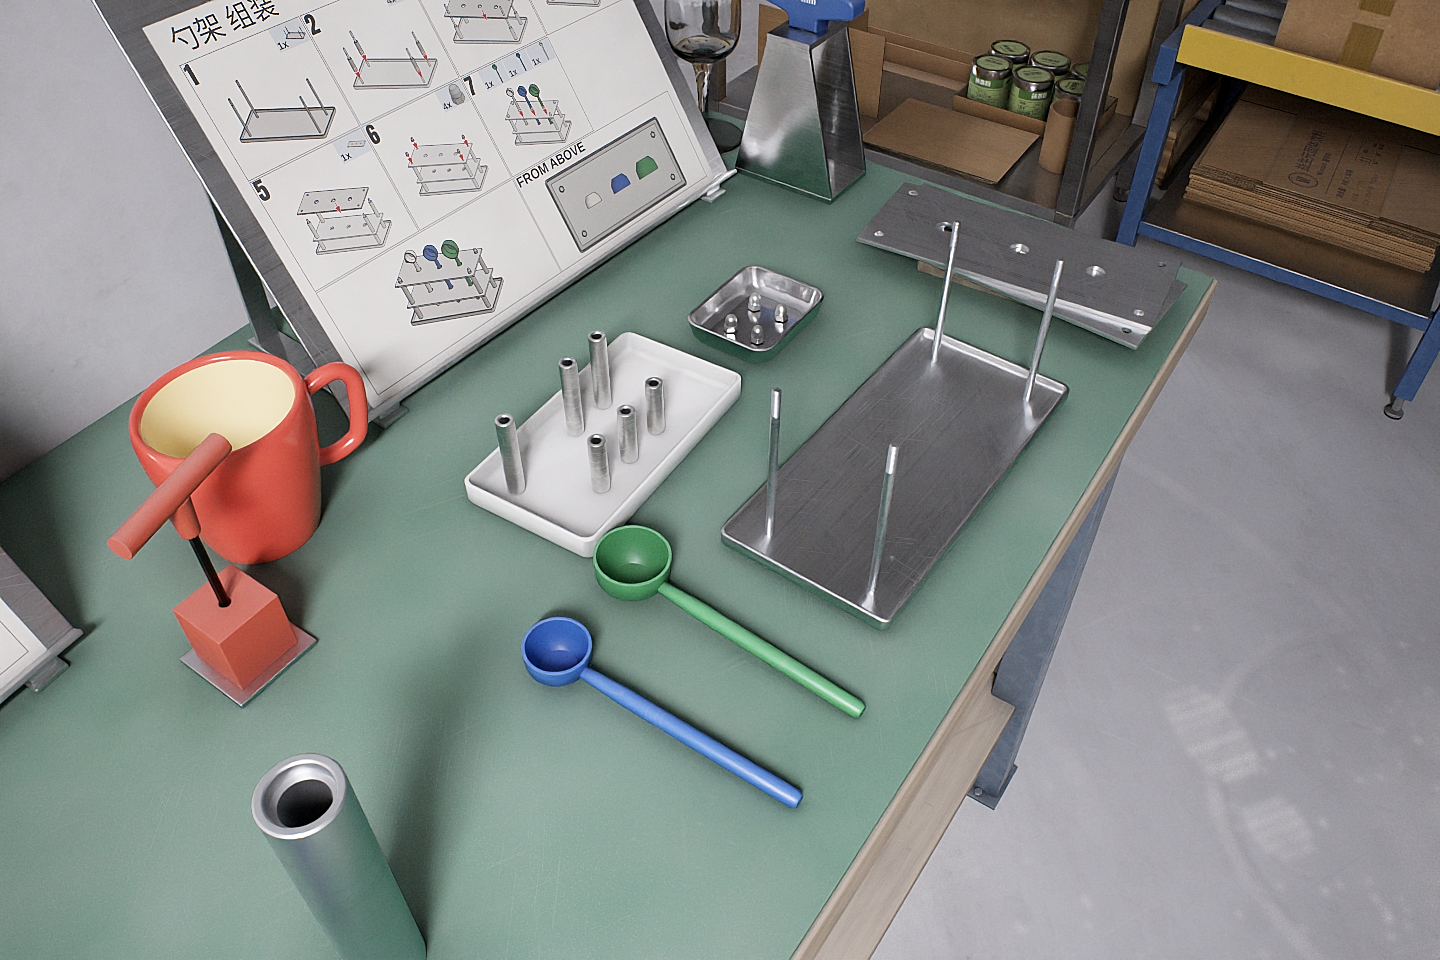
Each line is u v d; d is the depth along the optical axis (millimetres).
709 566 739
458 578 730
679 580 730
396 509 774
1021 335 918
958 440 815
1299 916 1412
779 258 996
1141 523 1911
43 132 731
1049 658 1339
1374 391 2168
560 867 588
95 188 779
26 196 739
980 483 784
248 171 768
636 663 683
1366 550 1868
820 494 775
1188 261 2486
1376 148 2241
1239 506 1941
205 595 654
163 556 741
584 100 966
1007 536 759
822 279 973
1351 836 1492
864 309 942
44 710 653
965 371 872
